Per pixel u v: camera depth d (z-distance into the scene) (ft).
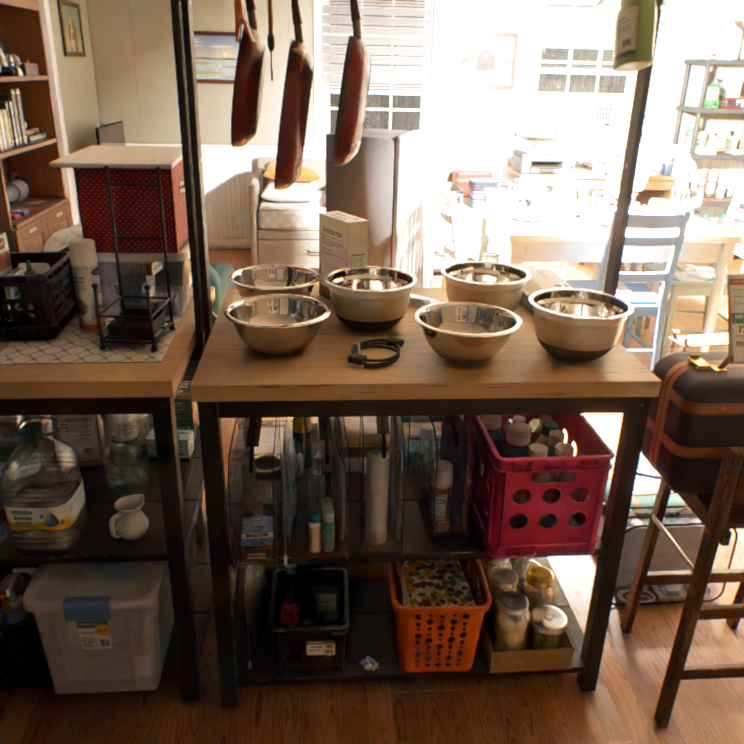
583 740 5.789
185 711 5.958
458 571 6.295
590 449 5.628
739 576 6.674
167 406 4.975
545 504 5.355
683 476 5.248
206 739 5.716
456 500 5.752
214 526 5.286
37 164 13.194
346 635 5.886
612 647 6.733
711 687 6.321
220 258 19.791
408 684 6.273
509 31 19.189
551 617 6.069
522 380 5.008
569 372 5.161
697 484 5.280
